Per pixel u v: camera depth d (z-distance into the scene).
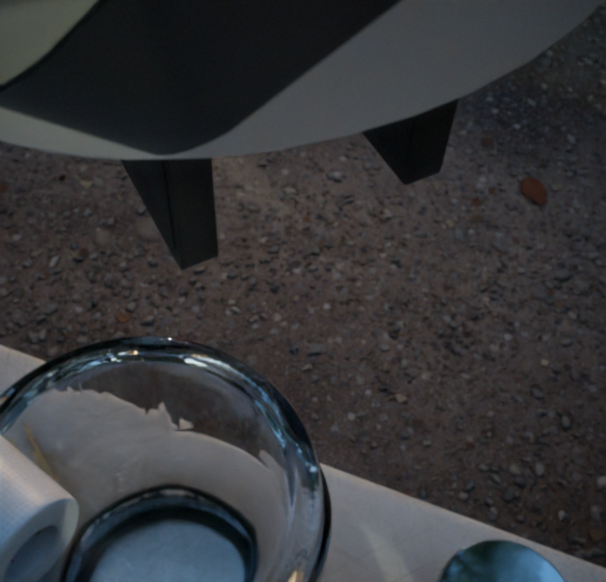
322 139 0.060
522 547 0.398
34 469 0.283
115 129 0.050
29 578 0.285
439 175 1.704
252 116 0.053
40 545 0.289
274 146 0.058
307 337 1.460
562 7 0.058
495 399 1.401
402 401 1.391
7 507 0.263
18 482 0.271
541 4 0.056
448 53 0.054
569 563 0.460
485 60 0.058
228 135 0.055
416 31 0.051
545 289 1.542
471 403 1.394
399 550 0.461
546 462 1.336
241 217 1.624
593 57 1.942
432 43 0.053
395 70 0.054
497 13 0.053
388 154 0.094
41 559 0.287
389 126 0.091
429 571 0.454
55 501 0.271
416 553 0.460
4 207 1.605
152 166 0.078
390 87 0.055
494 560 0.394
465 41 0.054
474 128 1.791
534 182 1.699
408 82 0.055
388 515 0.473
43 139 0.055
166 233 0.084
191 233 0.080
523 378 1.427
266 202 1.645
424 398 1.397
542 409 1.386
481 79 0.061
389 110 0.058
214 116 0.050
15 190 1.639
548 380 1.426
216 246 0.084
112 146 0.055
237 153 0.059
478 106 1.836
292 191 1.664
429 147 0.089
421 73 0.055
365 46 0.050
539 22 0.058
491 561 0.393
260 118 0.054
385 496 0.479
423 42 0.052
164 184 0.076
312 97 0.053
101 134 0.052
